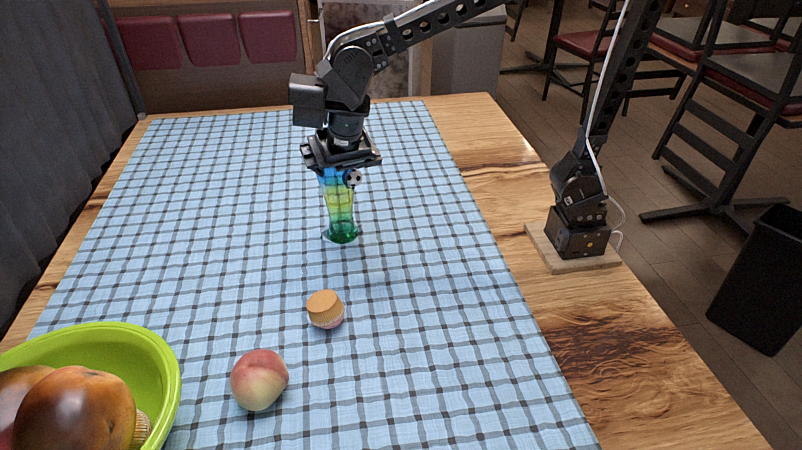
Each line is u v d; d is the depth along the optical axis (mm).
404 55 2382
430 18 638
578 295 854
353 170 870
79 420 470
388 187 1133
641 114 3226
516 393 694
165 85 1495
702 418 664
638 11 668
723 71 1630
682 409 675
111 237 978
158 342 634
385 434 644
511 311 822
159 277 884
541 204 1082
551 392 696
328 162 767
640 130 3031
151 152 1265
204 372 720
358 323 799
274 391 647
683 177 2493
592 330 790
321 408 674
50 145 988
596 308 830
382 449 627
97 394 496
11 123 864
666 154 1904
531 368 729
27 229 885
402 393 694
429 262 921
